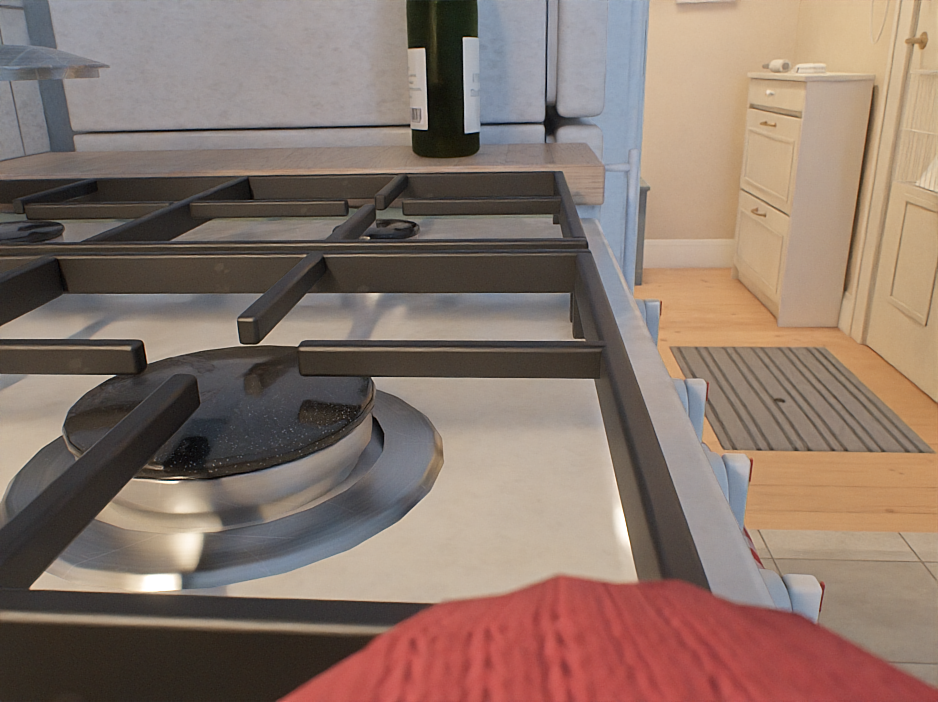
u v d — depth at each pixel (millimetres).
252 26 835
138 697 129
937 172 2227
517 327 389
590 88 829
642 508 154
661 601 51
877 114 2723
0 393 324
